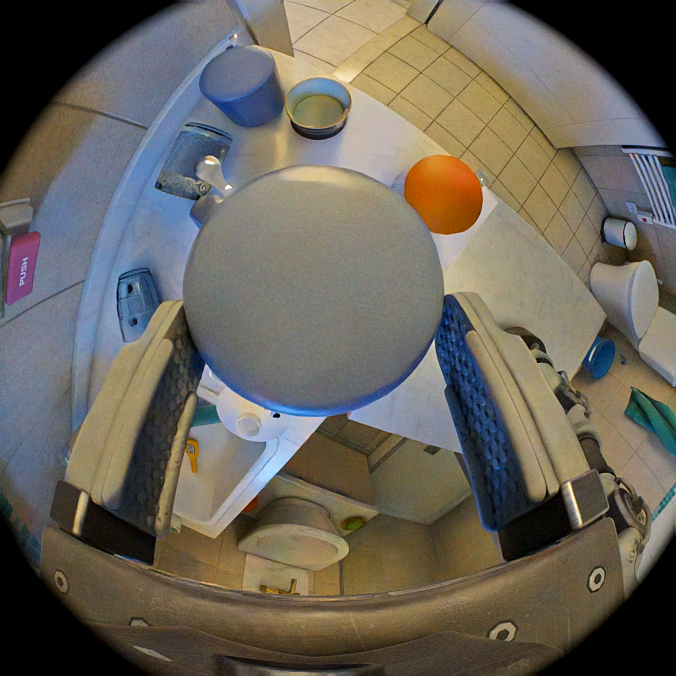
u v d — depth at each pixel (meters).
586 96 0.449
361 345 0.084
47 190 0.139
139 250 0.364
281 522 0.991
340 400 0.083
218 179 0.089
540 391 0.056
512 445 0.050
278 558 1.116
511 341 0.069
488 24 0.435
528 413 0.053
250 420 0.339
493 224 0.464
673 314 0.800
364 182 0.088
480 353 0.068
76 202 0.204
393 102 0.921
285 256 0.083
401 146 0.333
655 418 0.776
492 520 0.055
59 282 0.250
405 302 0.086
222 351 0.080
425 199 0.272
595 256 1.238
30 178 0.100
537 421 0.050
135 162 0.257
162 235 0.360
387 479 1.756
